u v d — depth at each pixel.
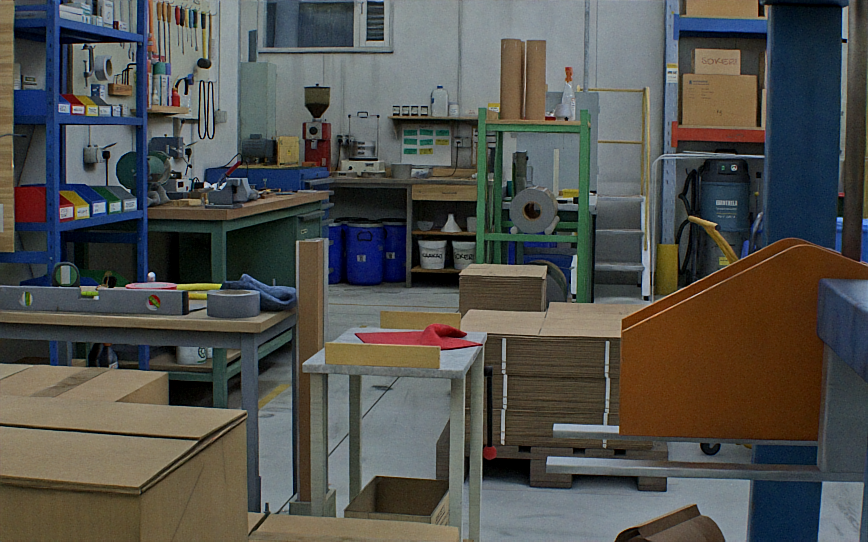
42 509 1.014
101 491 1.003
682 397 1.045
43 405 1.276
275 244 6.433
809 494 1.362
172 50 6.363
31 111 4.252
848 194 1.040
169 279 6.586
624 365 1.048
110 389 2.286
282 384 5.948
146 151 5.078
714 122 9.483
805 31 1.309
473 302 4.890
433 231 9.807
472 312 4.712
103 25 4.746
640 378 1.047
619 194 10.232
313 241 2.743
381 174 9.829
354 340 2.855
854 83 1.029
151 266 6.311
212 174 7.097
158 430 1.169
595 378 4.194
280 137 7.134
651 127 10.139
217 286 3.078
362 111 10.435
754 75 9.403
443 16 10.260
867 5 1.023
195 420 1.225
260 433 4.957
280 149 7.144
